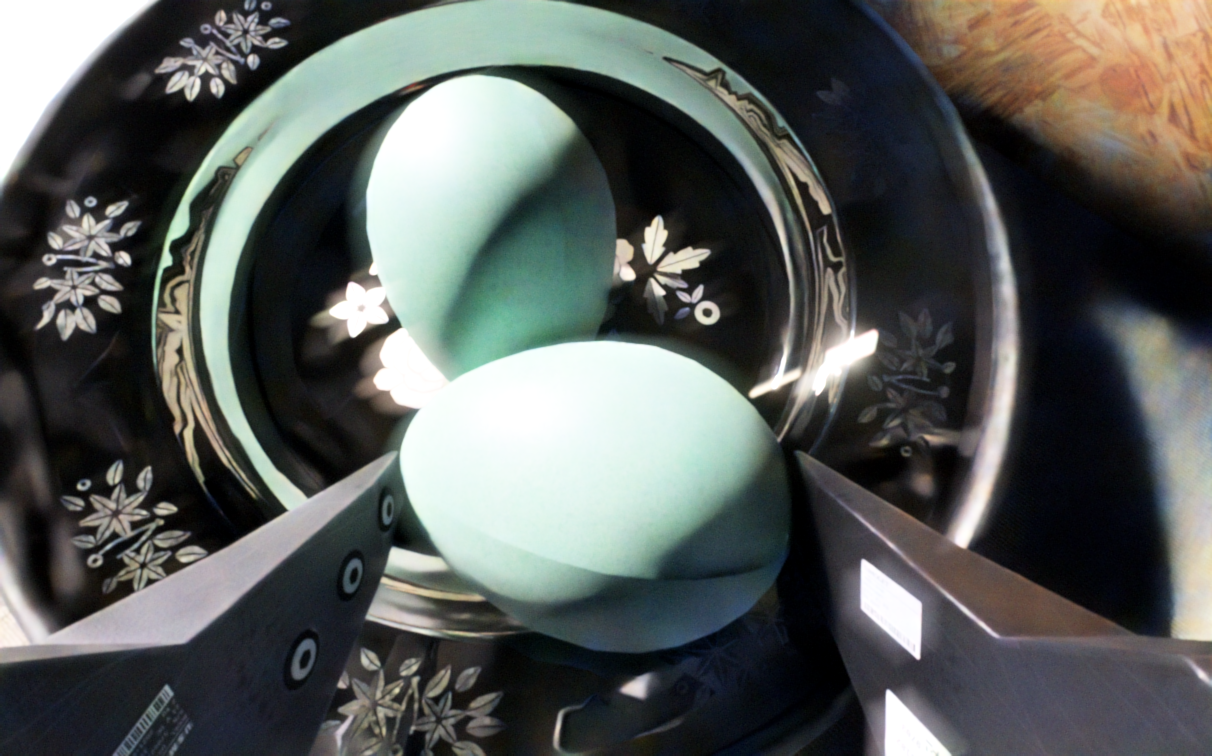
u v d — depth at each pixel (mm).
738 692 126
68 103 160
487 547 103
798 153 175
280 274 182
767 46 179
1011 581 81
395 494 121
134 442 142
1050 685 64
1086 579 166
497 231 125
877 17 172
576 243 133
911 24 220
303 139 187
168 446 143
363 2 182
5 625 156
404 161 128
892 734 92
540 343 137
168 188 163
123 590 130
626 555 96
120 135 163
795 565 137
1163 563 168
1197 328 189
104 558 132
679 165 197
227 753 76
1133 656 55
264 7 177
